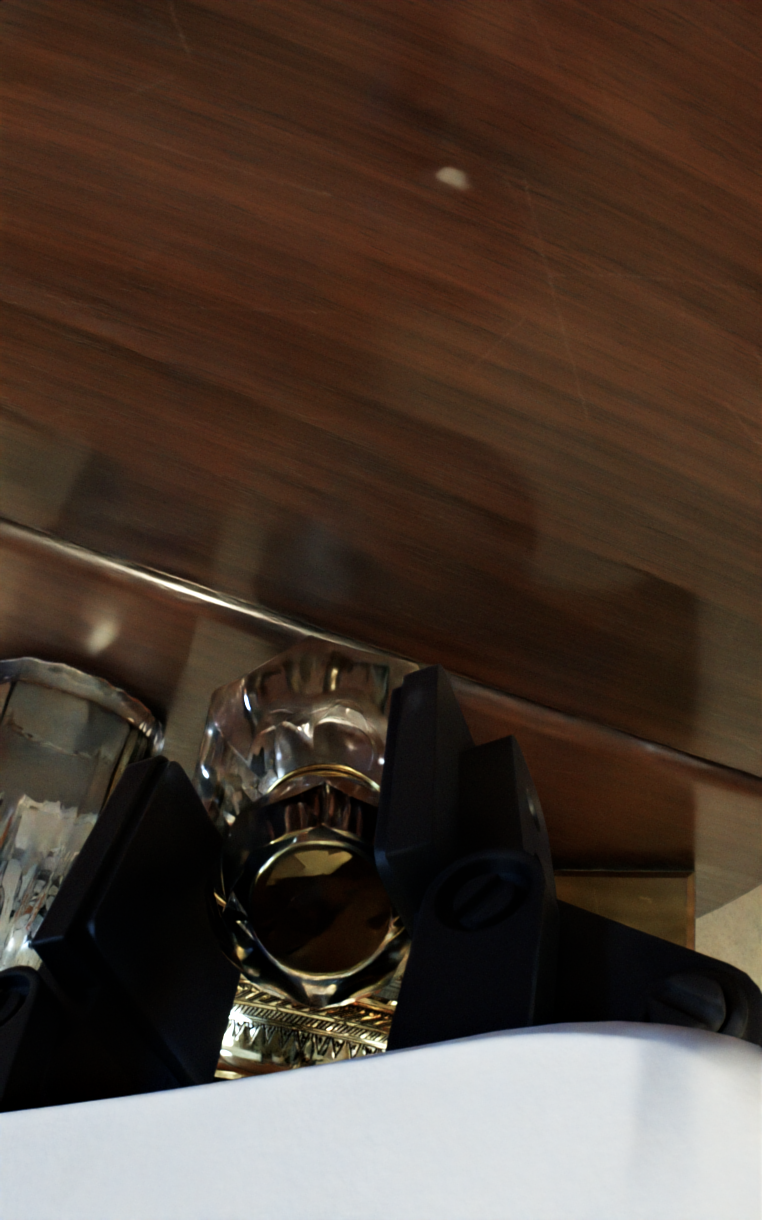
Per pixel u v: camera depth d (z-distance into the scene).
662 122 0.130
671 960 0.071
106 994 0.097
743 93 0.123
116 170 0.153
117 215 0.161
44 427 0.216
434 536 0.226
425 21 0.123
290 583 0.254
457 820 0.099
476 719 0.302
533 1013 0.065
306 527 0.232
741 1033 0.061
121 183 0.155
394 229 0.156
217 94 0.138
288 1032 0.259
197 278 0.171
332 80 0.134
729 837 0.352
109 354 0.192
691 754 0.311
